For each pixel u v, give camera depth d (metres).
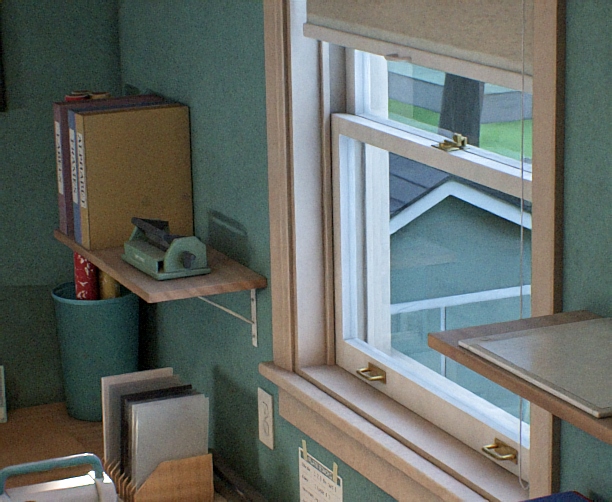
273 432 3.705
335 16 3.250
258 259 3.671
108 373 4.251
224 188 3.797
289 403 3.572
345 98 3.462
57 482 3.439
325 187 3.472
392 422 3.226
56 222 4.349
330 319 3.538
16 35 4.210
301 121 3.434
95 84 4.314
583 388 2.190
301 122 3.435
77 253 4.221
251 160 3.640
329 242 3.501
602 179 2.478
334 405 3.356
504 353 2.335
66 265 4.383
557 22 2.510
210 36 3.765
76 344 4.235
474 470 2.986
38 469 3.397
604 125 2.457
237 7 3.610
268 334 3.670
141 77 4.200
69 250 4.377
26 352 4.388
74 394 4.284
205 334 4.013
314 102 3.437
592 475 2.595
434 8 2.906
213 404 4.021
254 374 3.769
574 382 2.213
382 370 3.370
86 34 4.279
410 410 3.288
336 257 3.502
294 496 3.648
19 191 4.294
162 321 4.275
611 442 2.068
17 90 4.239
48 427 4.206
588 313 2.536
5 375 4.379
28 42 4.225
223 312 3.893
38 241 4.340
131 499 3.711
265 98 3.534
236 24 3.625
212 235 3.897
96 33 4.288
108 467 3.840
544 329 2.436
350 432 3.252
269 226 3.595
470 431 3.083
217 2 3.705
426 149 3.105
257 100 3.573
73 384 4.276
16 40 4.212
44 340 4.401
